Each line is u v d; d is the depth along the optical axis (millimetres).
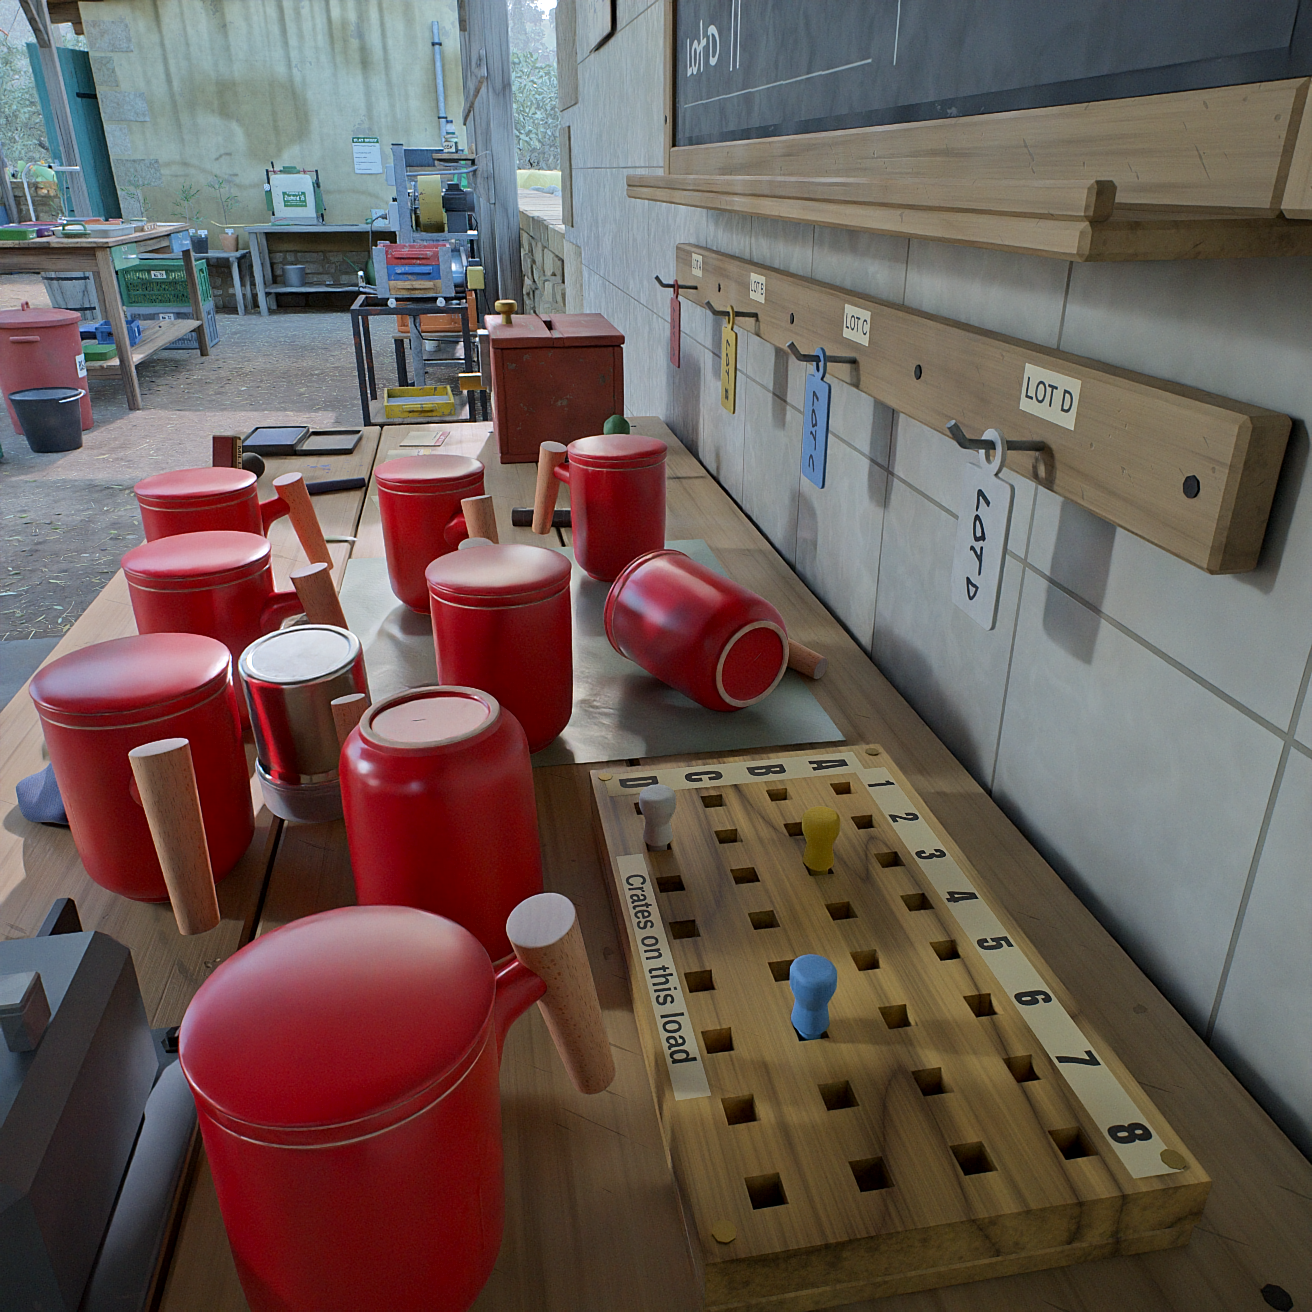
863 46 687
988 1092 384
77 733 482
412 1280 304
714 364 1256
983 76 539
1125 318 478
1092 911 540
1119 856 513
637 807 561
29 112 33499
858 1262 337
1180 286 441
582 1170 392
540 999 364
